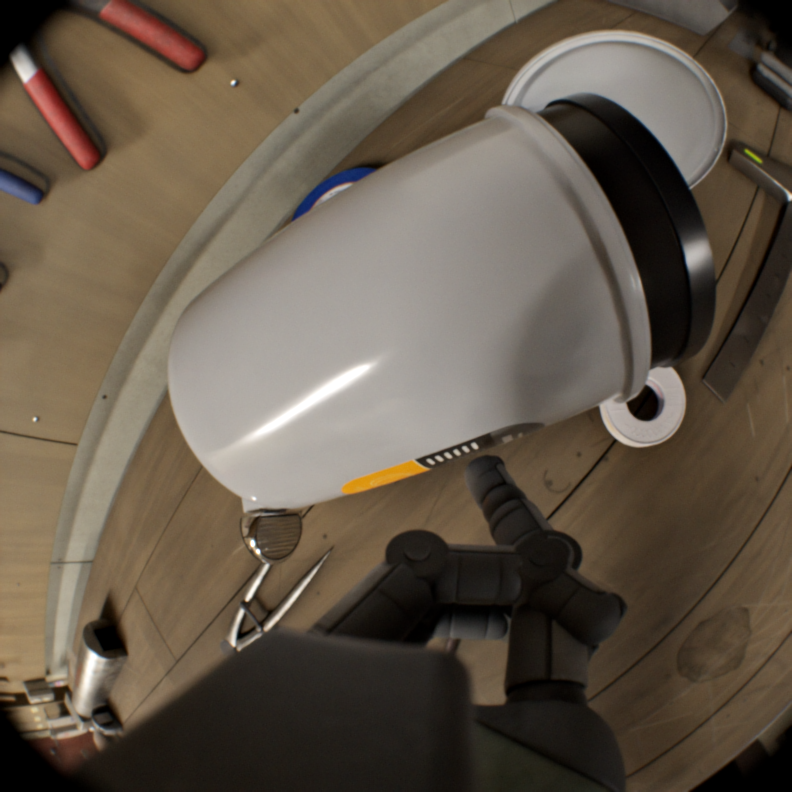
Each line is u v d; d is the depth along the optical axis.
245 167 0.323
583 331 0.119
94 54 0.110
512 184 0.110
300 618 0.285
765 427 0.180
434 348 0.128
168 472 0.385
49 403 0.267
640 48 0.114
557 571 0.085
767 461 0.175
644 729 0.157
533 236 0.110
